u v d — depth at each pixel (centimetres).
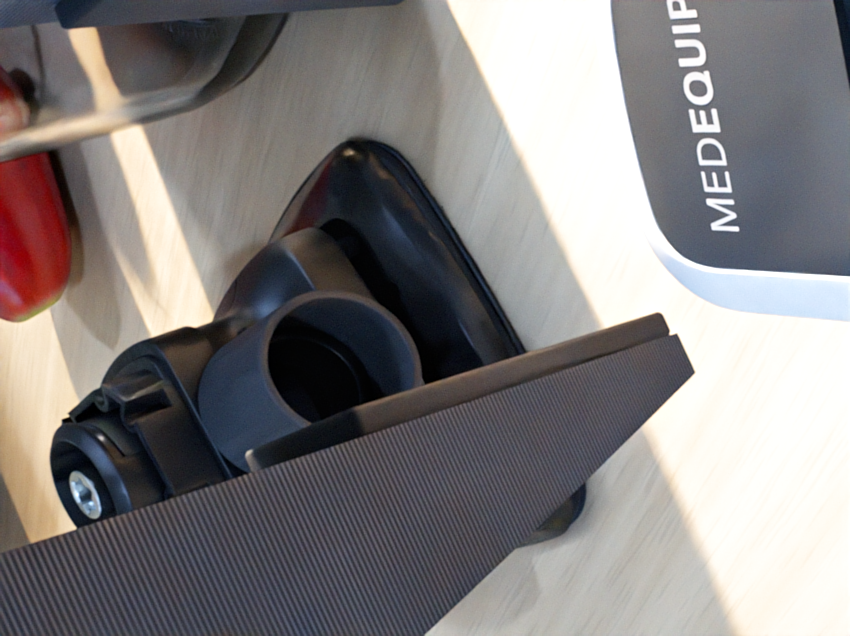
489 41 33.1
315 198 37.6
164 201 45.1
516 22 32.3
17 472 60.5
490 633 40.6
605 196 32.2
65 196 49.6
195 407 34.5
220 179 42.6
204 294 45.2
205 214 43.7
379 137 36.9
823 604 31.5
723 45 21.2
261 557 8.2
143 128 44.6
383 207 36.0
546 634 38.8
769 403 30.8
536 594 38.5
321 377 35.9
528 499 9.9
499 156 34.1
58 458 35.9
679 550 34.2
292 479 8.6
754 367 30.8
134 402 34.3
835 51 19.8
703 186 22.4
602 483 35.3
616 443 10.8
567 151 32.6
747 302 22.9
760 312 22.9
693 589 34.3
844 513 30.2
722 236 22.4
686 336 31.9
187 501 8.0
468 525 9.4
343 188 36.6
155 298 47.4
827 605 31.4
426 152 35.9
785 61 20.5
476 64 33.7
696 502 33.3
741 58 21.0
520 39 32.4
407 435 9.4
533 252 34.4
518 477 9.9
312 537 8.5
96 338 51.3
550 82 32.2
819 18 19.8
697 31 21.4
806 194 21.0
